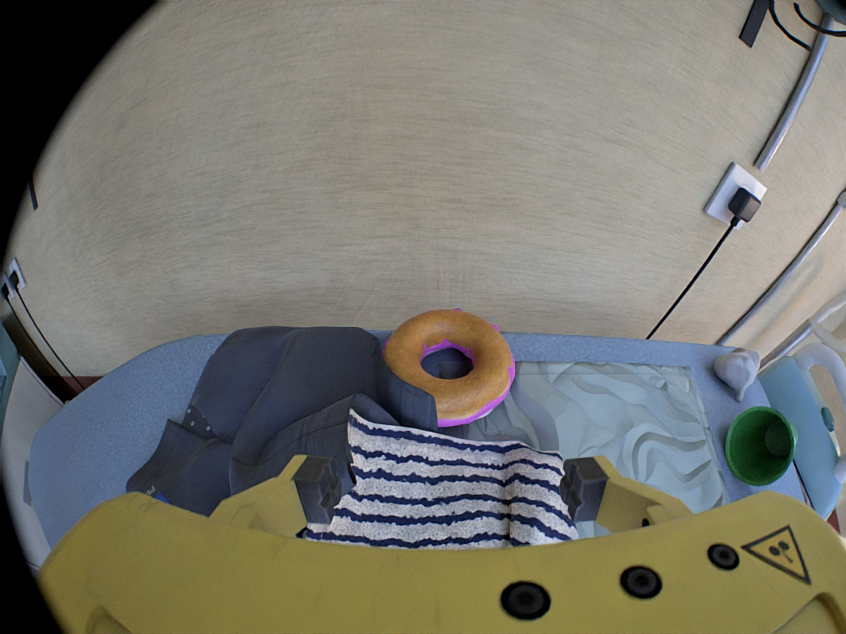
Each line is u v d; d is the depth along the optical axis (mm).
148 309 269
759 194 273
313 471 84
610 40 148
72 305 159
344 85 162
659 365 326
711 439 286
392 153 230
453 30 139
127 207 140
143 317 275
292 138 187
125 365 168
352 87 166
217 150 161
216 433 174
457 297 407
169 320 303
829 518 612
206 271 269
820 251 366
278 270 307
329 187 243
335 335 250
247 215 235
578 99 203
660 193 296
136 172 117
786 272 408
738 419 270
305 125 181
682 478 251
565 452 243
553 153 253
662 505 75
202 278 274
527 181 278
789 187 262
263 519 66
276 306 353
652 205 311
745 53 119
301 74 138
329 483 90
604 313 478
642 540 54
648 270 405
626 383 298
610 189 292
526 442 241
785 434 277
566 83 189
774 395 355
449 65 167
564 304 448
